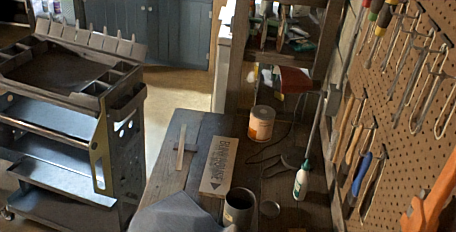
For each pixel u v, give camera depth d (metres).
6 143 2.184
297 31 2.166
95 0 3.753
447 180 0.628
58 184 2.221
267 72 2.456
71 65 2.038
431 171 0.784
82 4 3.862
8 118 1.846
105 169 1.919
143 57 2.021
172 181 1.558
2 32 4.368
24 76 1.915
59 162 2.141
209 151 1.692
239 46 1.913
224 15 3.098
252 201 1.402
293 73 1.455
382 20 1.043
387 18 1.037
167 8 3.737
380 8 1.128
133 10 3.775
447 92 0.762
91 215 2.369
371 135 1.162
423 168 0.818
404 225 0.728
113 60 2.048
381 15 1.042
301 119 2.116
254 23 2.021
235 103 2.088
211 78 4.017
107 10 3.797
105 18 3.842
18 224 2.419
